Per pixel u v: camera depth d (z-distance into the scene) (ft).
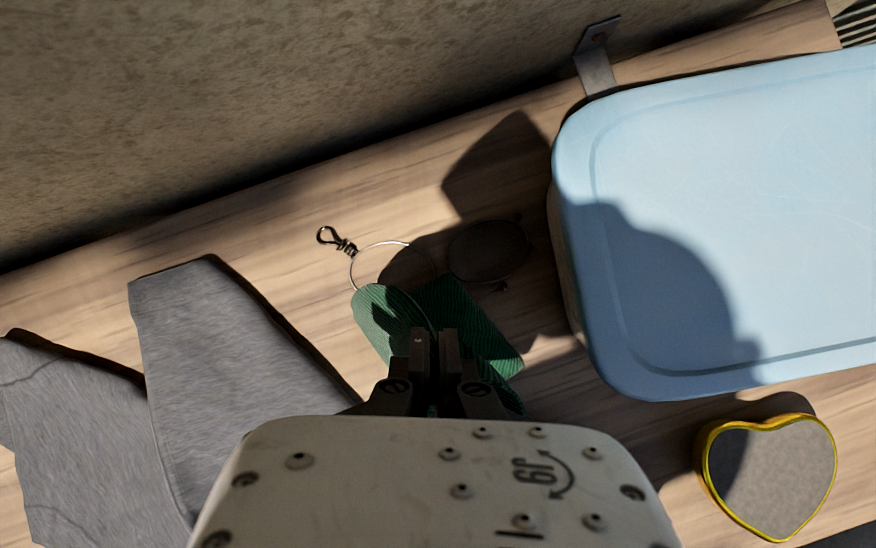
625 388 0.797
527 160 1.148
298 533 0.345
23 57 0.586
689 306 0.806
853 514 1.132
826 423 1.136
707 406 1.137
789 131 0.812
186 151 0.975
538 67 1.165
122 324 1.139
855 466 1.134
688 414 1.137
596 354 0.800
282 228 1.144
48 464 1.117
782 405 1.137
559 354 1.139
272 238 1.144
